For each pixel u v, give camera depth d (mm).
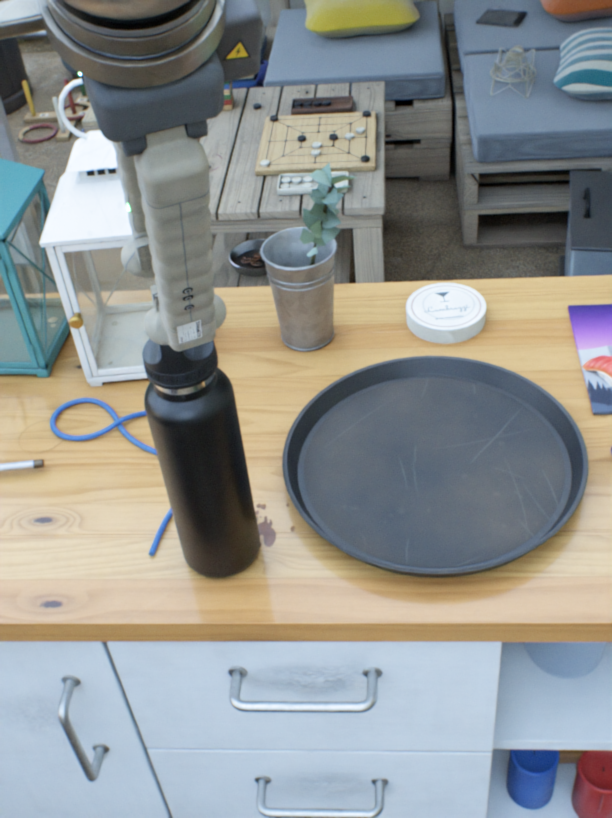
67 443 1017
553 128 2613
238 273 2560
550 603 819
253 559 868
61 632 850
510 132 2614
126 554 895
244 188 2310
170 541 903
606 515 887
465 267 2762
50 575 883
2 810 1115
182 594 855
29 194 1034
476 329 1101
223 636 841
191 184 402
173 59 345
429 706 920
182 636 844
